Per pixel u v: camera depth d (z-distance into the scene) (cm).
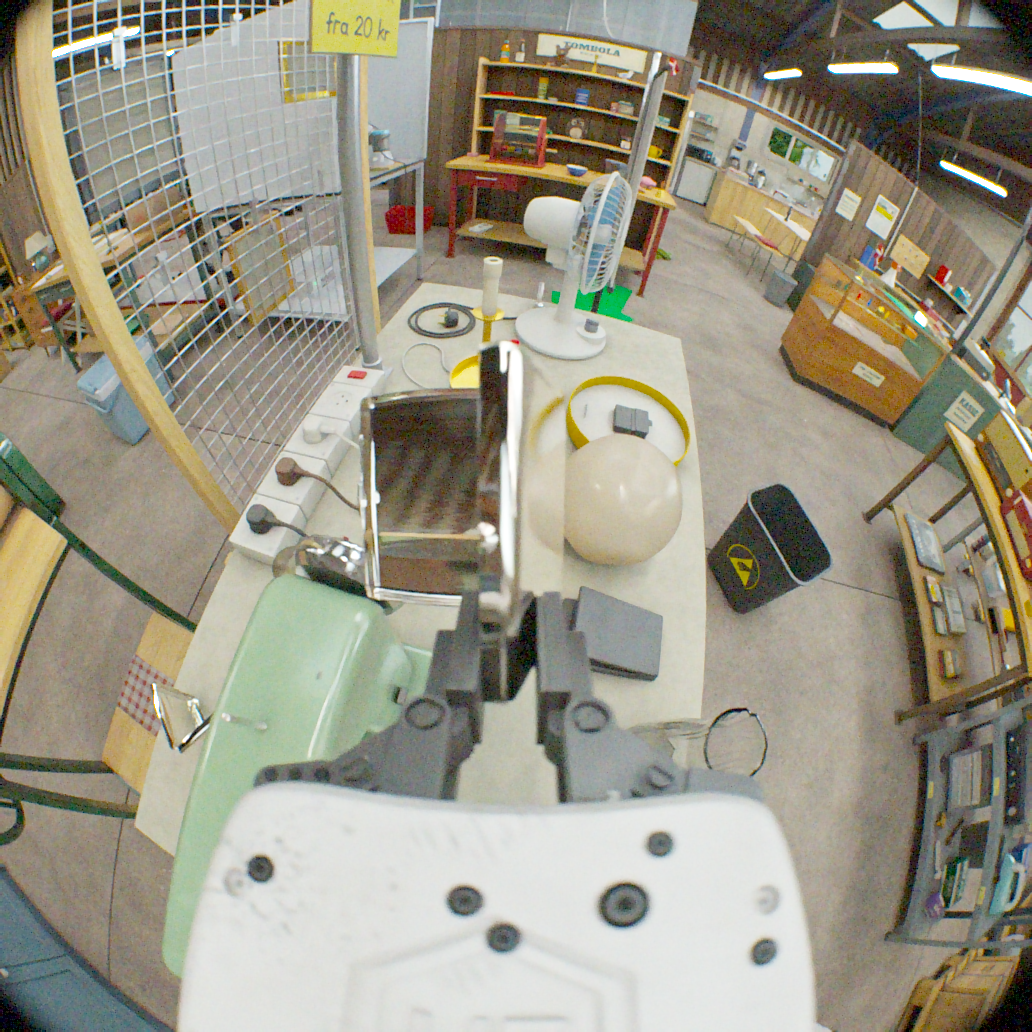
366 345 66.9
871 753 104.1
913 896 52.3
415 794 6.8
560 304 80.6
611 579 56.2
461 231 260.0
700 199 564.4
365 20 21.2
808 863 82.1
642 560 49.5
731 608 138.1
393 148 169.7
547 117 213.4
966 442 105.9
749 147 466.2
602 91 184.7
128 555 122.2
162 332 172.9
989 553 127.0
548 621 11.0
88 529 124.3
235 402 171.8
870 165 170.1
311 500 55.7
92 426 157.1
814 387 232.4
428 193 287.3
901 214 190.0
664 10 187.6
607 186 52.1
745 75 339.7
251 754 17.7
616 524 45.0
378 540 19.4
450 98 207.2
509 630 10.1
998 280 90.8
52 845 46.7
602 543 46.7
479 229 259.1
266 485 53.7
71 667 91.6
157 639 82.9
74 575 111.6
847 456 200.0
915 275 230.0
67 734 76.9
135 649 103.7
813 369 219.9
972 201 200.0
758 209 432.1
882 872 71.3
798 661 127.3
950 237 169.5
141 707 71.6
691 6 169.4
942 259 195.1
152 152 31.9
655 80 57.2
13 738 63.0
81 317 193.5
